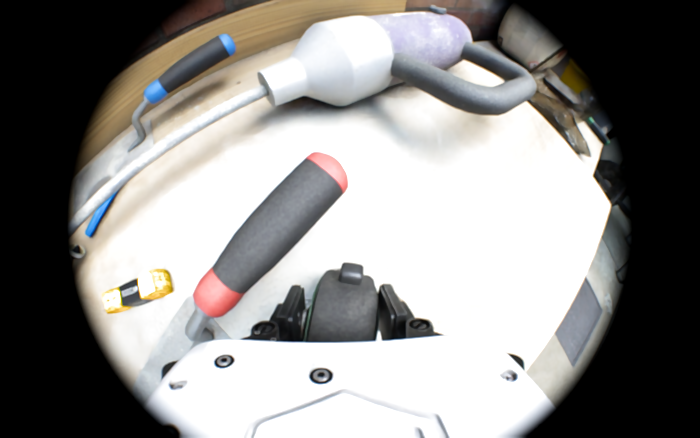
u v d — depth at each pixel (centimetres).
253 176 21.2
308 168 12.6
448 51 22.2
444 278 18.9
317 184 12.4
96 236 17.8
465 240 20.1
